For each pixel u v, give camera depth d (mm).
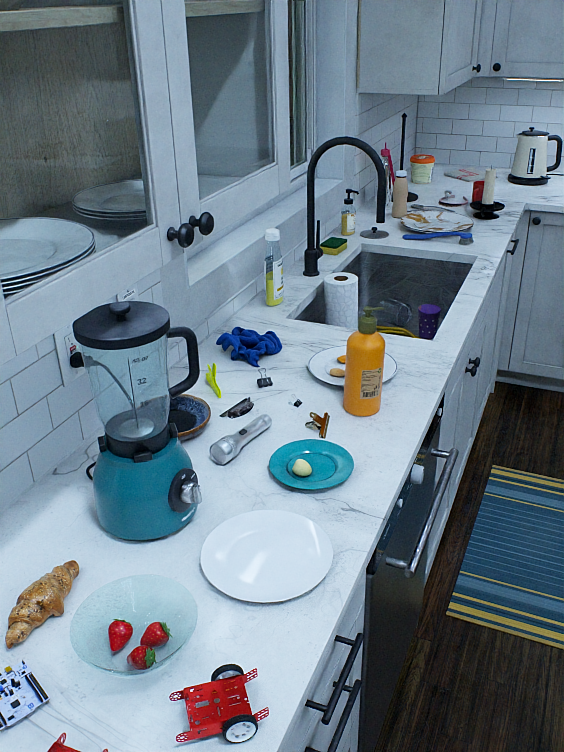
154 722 877
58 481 1322
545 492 2699
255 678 932
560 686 1950
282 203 2409
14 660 964
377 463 1350
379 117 2966
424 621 2168
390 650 1643
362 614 1313
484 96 3400
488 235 2567
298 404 1538
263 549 1139
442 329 1870
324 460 1352
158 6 881
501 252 2400
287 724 871
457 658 2044
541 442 3002
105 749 817
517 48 2976
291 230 2297
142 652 925
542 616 2167
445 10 2411
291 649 972
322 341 1823
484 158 3529
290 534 1169
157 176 945
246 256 2017
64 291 810
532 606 2203
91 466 1351
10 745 852
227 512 1233
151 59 887
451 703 1914
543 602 2216
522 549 2429
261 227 2169
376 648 1457
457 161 3587
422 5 2431
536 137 3120
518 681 1969
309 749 1076
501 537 2485
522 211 2856
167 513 1149
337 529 1187
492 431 3086
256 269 2095
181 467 1162
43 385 1293
